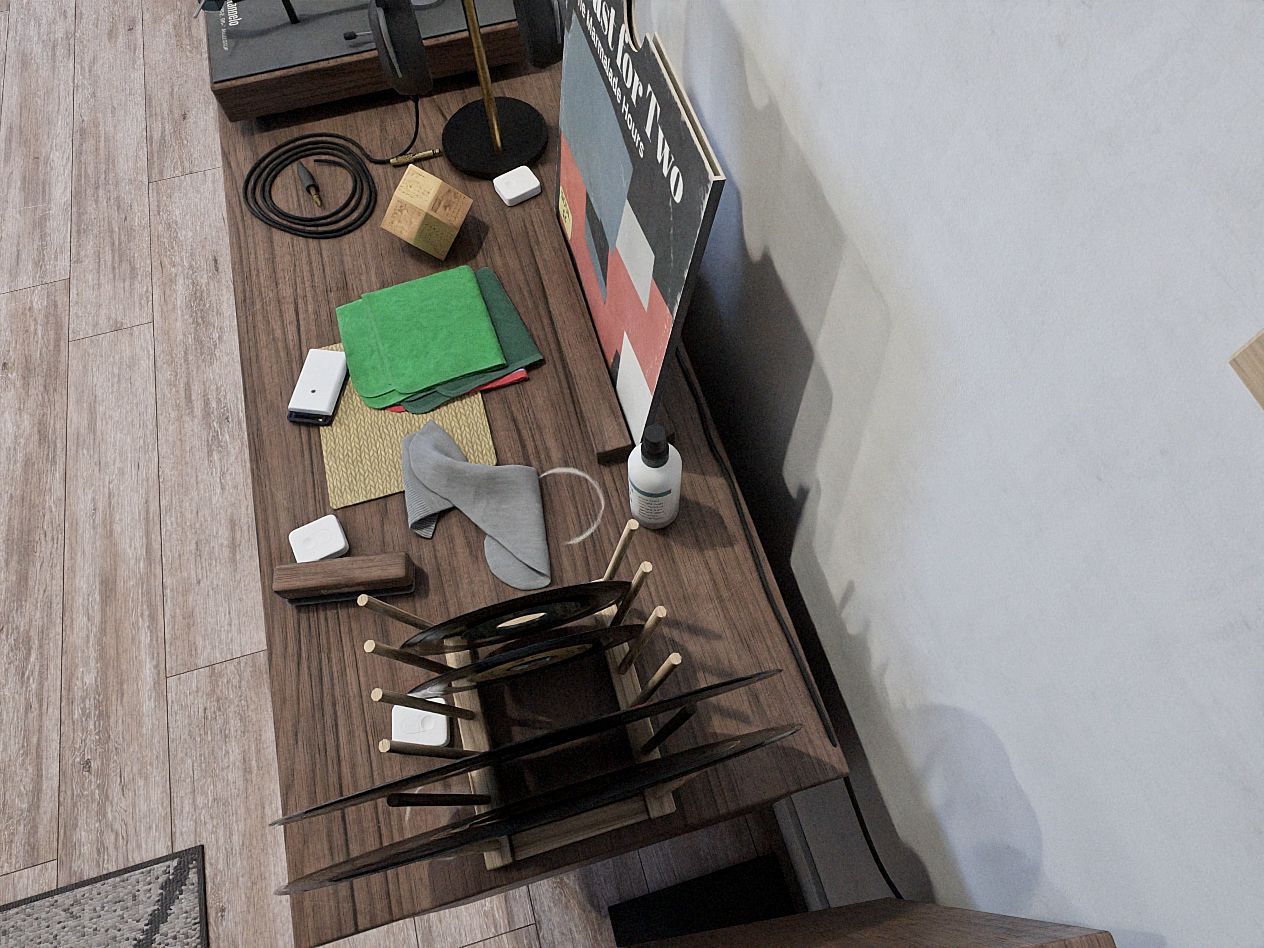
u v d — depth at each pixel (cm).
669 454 61.9
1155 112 25.6
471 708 62.3
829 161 49.2
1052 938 35.6
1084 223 29.9
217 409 161.2
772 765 61.5
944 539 47.8
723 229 74.5
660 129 51.0
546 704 63.8
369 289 82.4
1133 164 27.0
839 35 43.9
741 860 123.5
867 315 49.8
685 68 72.6
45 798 129.8
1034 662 41.6
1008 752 47.1
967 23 33.3
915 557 52.5
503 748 33.2
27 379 165.4
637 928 118.0
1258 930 30.9
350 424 75.1
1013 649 43.3
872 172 44.4
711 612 66.8
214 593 144.3
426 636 52.8
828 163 49.5
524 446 74.0
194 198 186.4
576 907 121.3
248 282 83.2
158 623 142.1
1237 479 26.3
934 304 41.8
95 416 161.1
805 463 69.4
